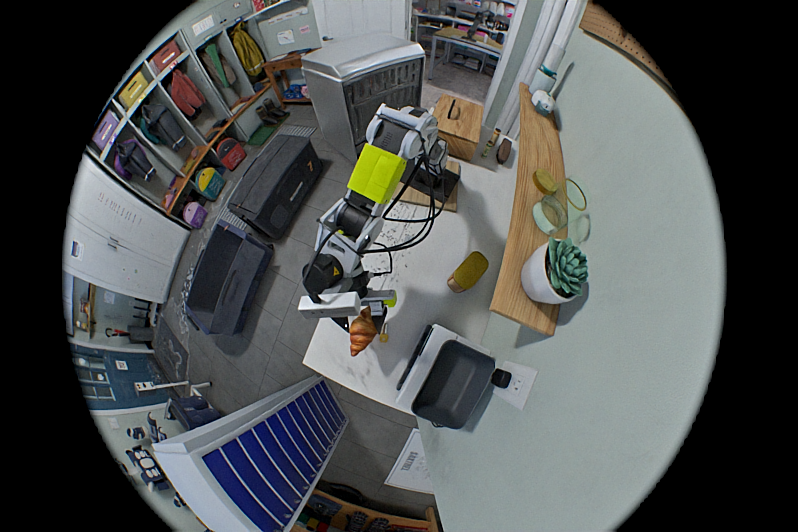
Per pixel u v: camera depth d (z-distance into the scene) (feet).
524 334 1.124
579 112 0.822
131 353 2.714
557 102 1.189
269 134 6.218
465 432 1.194
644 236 0.358
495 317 1.669
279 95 5.839
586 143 0.788
